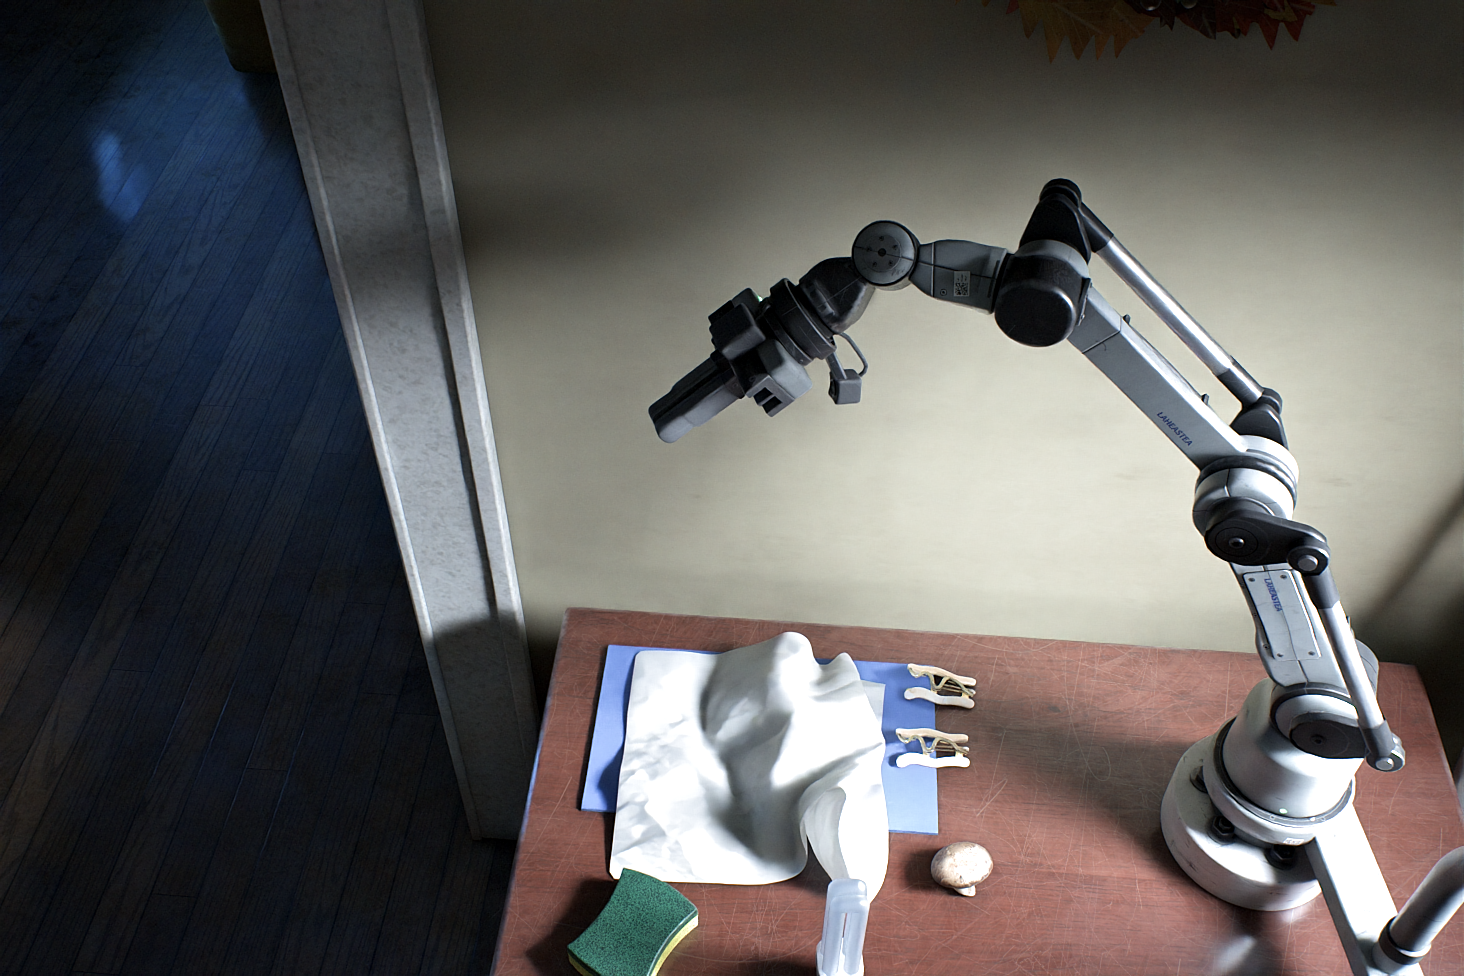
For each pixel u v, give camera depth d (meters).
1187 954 1.112
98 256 2.533
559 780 1.213
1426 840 1.183
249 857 1.732
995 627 1.396
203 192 2.668
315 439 2.224
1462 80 0.935
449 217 1.056
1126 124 0.978
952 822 1.190
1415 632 1.352
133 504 2.126
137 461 2.187
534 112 1.008
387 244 1.084
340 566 2.048
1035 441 1.206
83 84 2.921
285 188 2.680
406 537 1.333
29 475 2.165
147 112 2.852
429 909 1.688
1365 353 1.109
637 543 1.345
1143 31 0.875
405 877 1.716
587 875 1.153
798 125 0.999
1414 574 1.292
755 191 1.042
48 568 2.040
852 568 1.347
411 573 1.372
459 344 1.147
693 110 0.997
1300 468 1.205
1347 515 1.243
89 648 1.944
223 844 1.743
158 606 1.995
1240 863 1.115
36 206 2.633
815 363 1.161
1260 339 1.107
